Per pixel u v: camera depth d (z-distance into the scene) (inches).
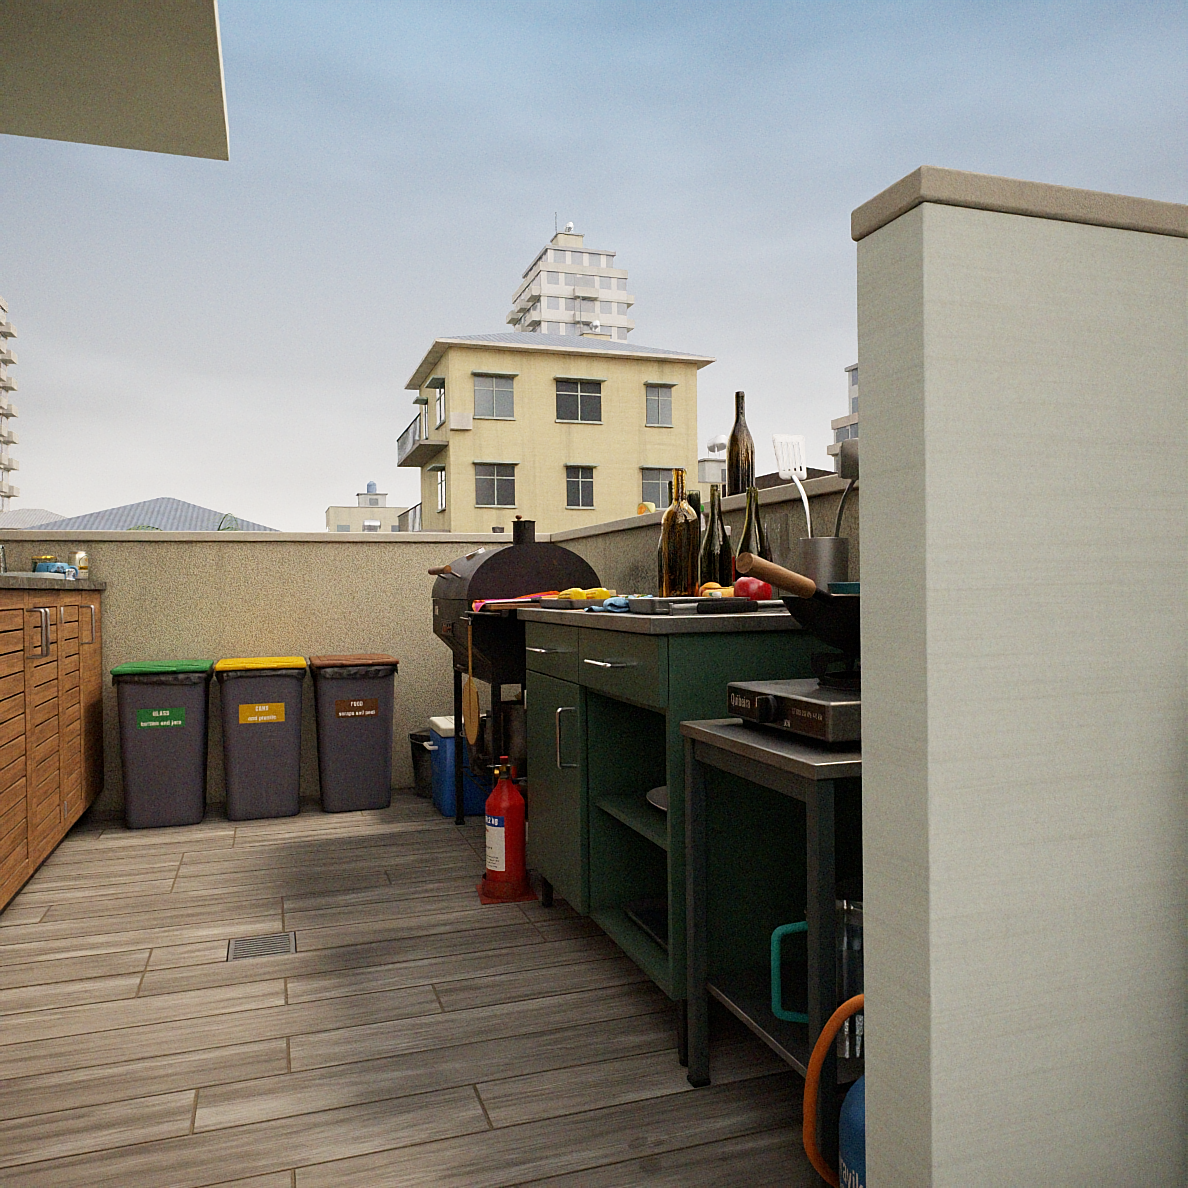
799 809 70.58
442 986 81.92
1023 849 33.10
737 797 68.96
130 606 150.53
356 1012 77.10
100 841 131.35
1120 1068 34.53
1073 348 33.69
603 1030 73.42
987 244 32.49
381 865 118.26
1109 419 34.22
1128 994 34.63
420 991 80.99
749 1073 66.65
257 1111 62.57
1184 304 35.33
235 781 141.78
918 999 32.56
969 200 32.08
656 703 67.47
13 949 91.73
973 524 32.37
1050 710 33.44
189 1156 57.67
